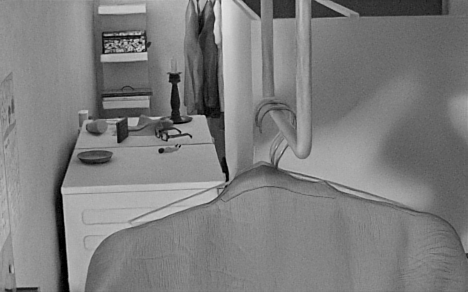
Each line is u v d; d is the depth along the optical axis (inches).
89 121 178.21
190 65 229.12
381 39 141.86
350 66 142.51
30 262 111.55
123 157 150.10
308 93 38.46
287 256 48.05
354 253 48.36
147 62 248.22
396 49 142.37
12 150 100.53
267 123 143.69
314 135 144.63
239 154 173.22
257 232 47.47
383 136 145.41
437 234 48.36
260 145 144.42
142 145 158.04
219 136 256.65
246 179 47.73
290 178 47.72
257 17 144.29
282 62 141.67
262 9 50.21
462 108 145.23
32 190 116.56
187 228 47.43
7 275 91.50
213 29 228.71
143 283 47.35
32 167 117.52
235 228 47.76
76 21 191.73
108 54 237.83
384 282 48.22
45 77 135.05
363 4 209.65
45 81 134.89
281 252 47.98
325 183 48.21
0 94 94.09
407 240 48.40
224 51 204.78
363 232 48.24
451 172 147.54
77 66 190.69
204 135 164.14
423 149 146.34
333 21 140.74
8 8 102.27
